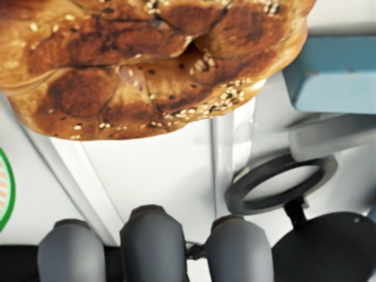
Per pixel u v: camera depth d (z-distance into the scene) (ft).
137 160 0.860
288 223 1.386
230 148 0.876
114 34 0.406
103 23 0.389
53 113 0.501
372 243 0.978
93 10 0.370
